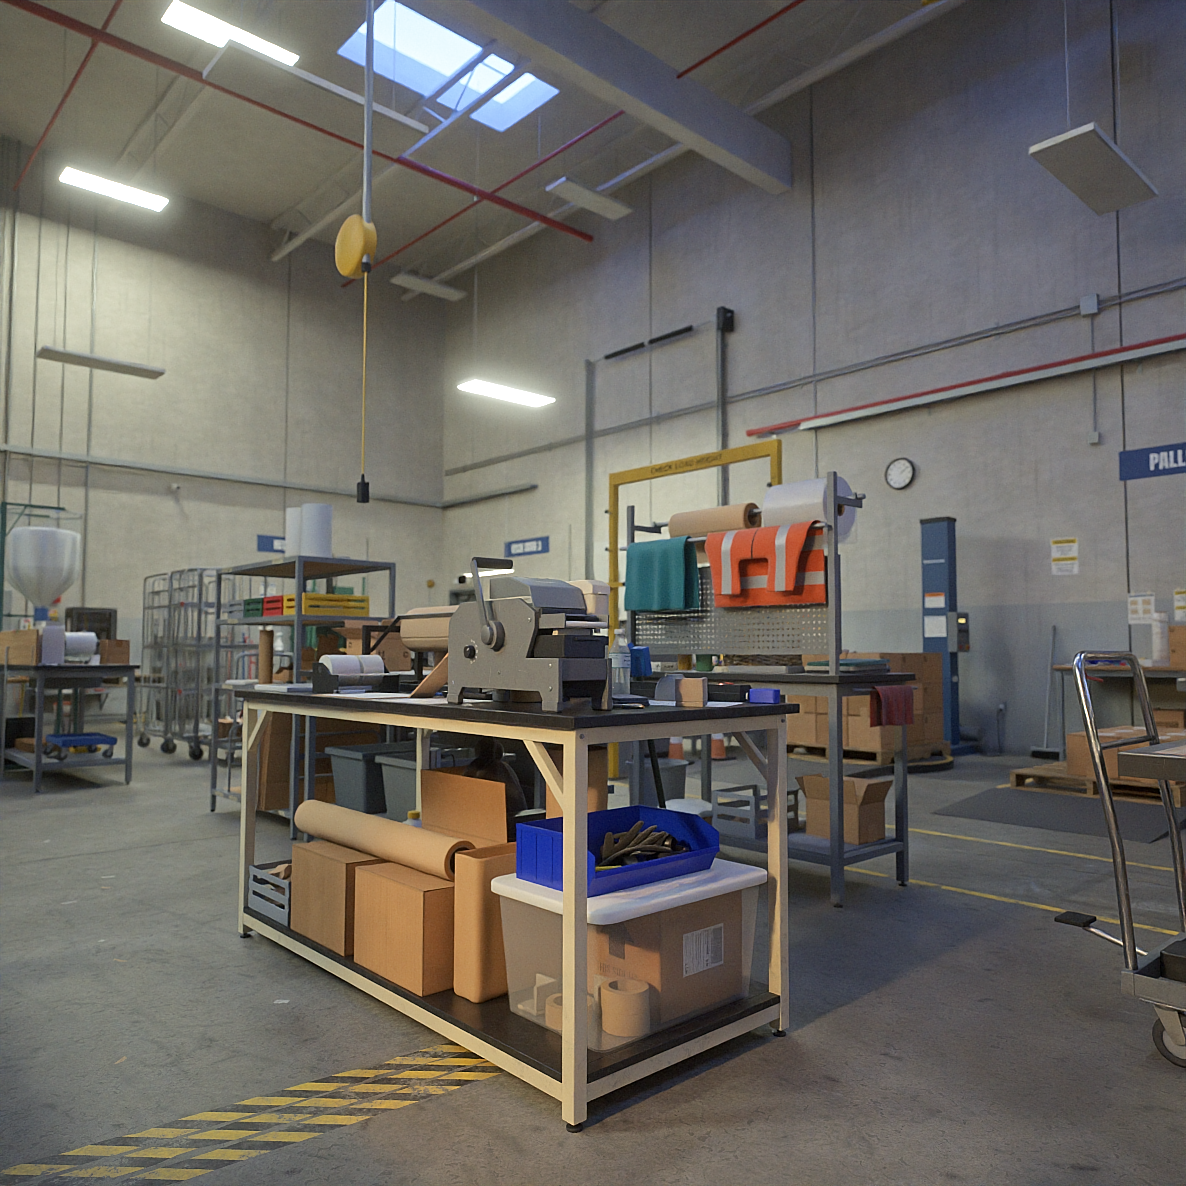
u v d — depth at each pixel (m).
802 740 8.231
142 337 13.581
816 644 3.718
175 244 13.954
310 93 5.257
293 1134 1.884
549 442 14.755
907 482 10.067
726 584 3.893
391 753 4.555
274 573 5.886
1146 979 2.240
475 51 11.278
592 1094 1.927
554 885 2.181
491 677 2.216
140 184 13.647
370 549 15.977
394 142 5.758
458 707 2.214
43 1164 1.771
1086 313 8.738
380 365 16.252
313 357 15.400
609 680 2.080
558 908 2.070
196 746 8.448
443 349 17.165
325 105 5.371
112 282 13.333
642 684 2.762
